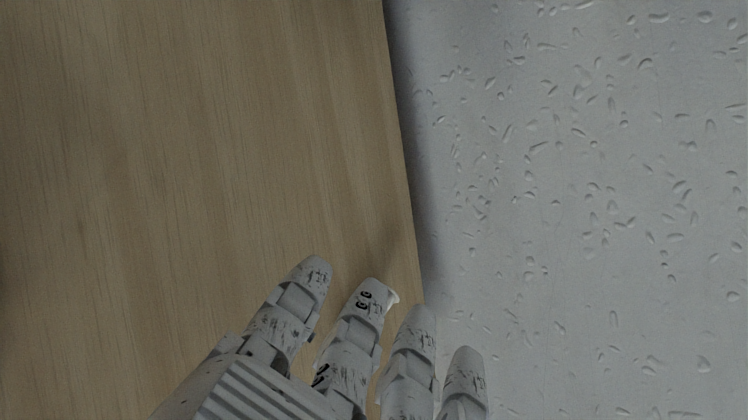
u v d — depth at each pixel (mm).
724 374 192
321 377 126
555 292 234
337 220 219
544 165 229
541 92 226
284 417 72
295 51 209
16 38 145
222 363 92
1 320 139
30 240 145
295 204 205
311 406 80
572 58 214
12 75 144
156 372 166
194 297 176
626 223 209
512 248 246
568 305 231
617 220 211
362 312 164
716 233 188
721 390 194
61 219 151
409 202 249
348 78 227
